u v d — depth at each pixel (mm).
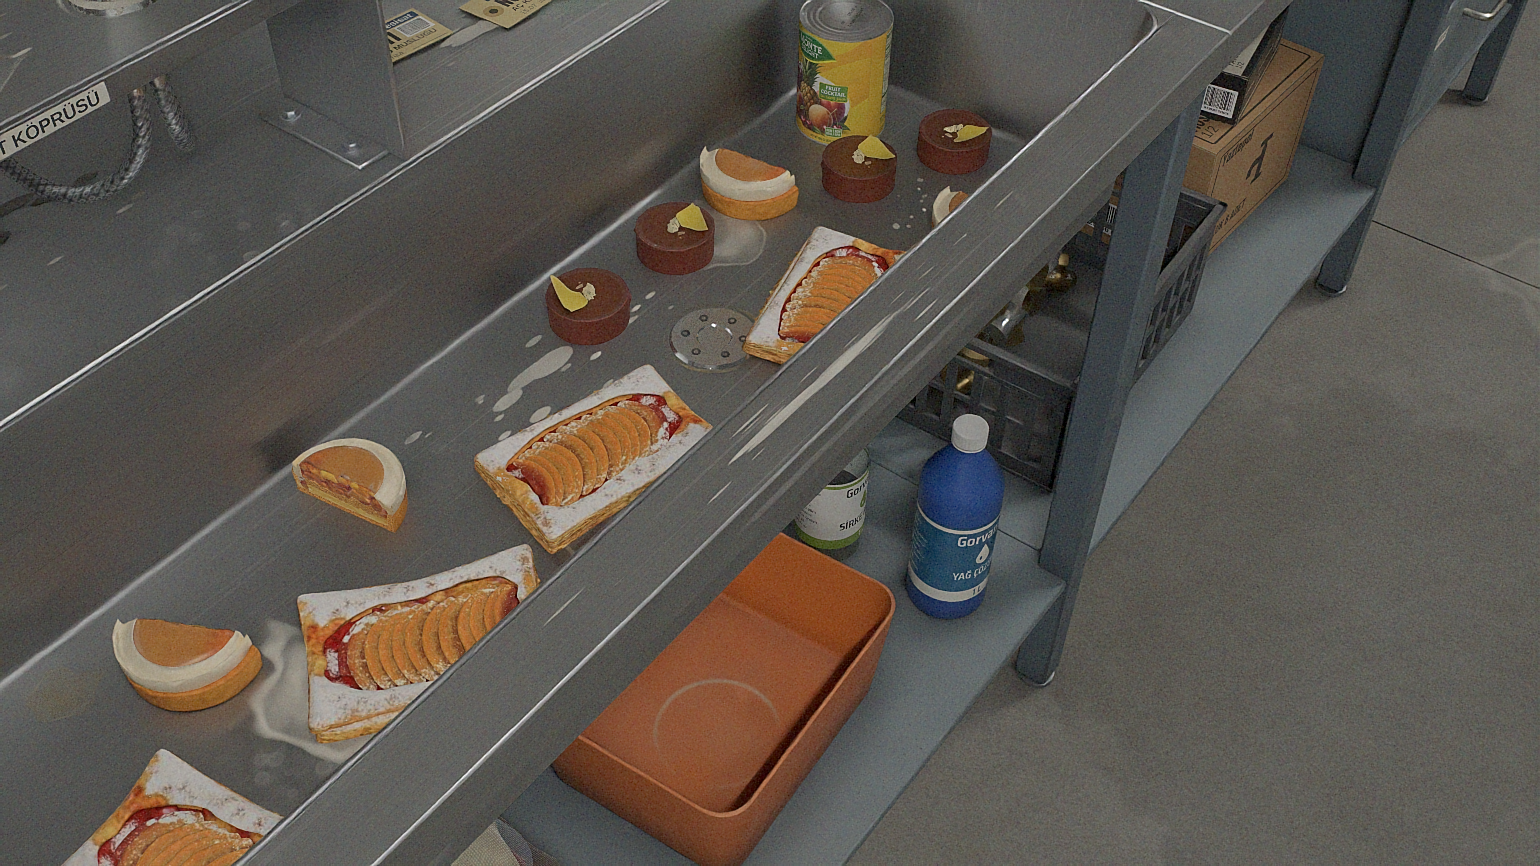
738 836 1348
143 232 943
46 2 827
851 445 1016
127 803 829
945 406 1757
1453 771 1729
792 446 824
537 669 721
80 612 925
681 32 1172
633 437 1027
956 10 1257
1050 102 1250
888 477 1754
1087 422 1492
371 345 1037
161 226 948
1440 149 2573
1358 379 2177
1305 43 2136
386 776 680
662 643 913
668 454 1012
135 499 923
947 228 957
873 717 1528
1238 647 1847
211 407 942
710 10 1190
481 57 1085
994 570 1661
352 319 1011
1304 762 1736
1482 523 1991
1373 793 1708
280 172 988
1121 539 1963
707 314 1129
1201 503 2008
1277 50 2022
